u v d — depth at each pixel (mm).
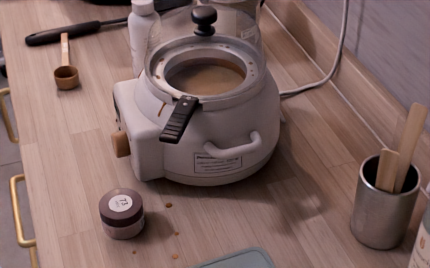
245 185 769
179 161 729
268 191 761
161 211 737
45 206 744
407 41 758
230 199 751
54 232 713
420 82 751
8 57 992
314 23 949
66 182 775
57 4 1123
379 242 682
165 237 707
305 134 843
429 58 724
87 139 838
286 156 810
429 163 736
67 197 755
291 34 1035
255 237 706
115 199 704
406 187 690
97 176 783
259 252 686
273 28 1055
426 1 706
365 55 860
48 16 1091
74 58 988
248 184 771
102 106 893
